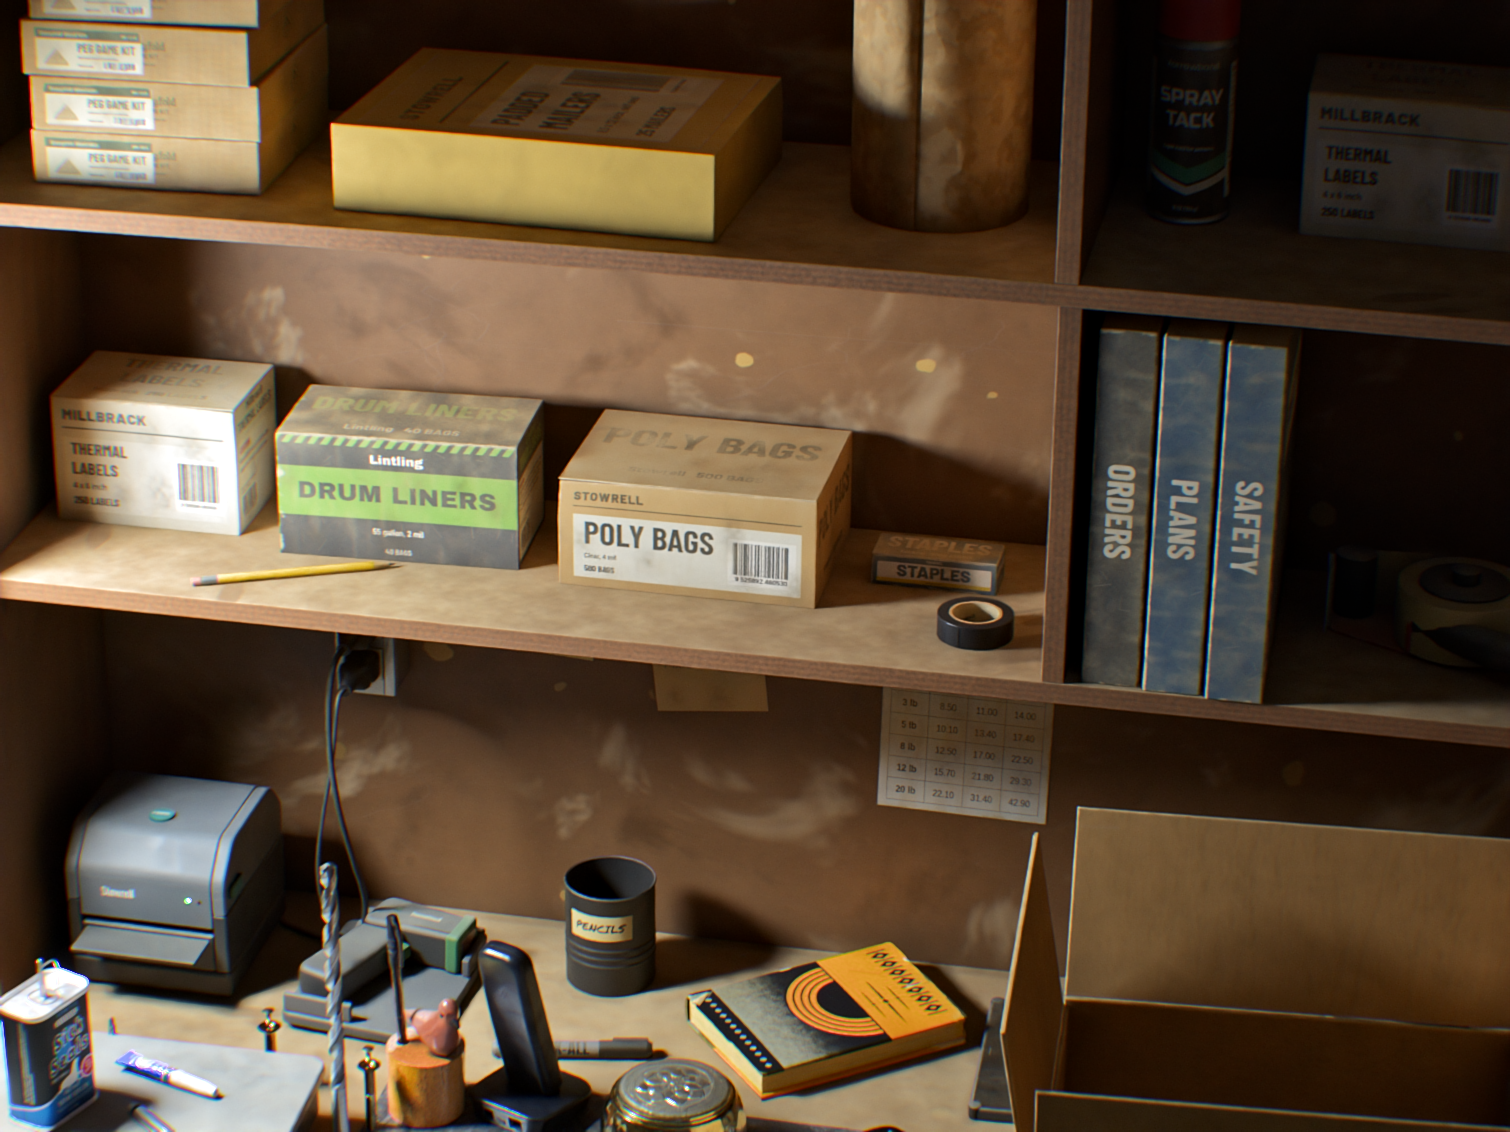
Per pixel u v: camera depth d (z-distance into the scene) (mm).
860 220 2771
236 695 3273
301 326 3110
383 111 2782
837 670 2843
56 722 3174
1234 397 2682
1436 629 2829
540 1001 2936
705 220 2711
